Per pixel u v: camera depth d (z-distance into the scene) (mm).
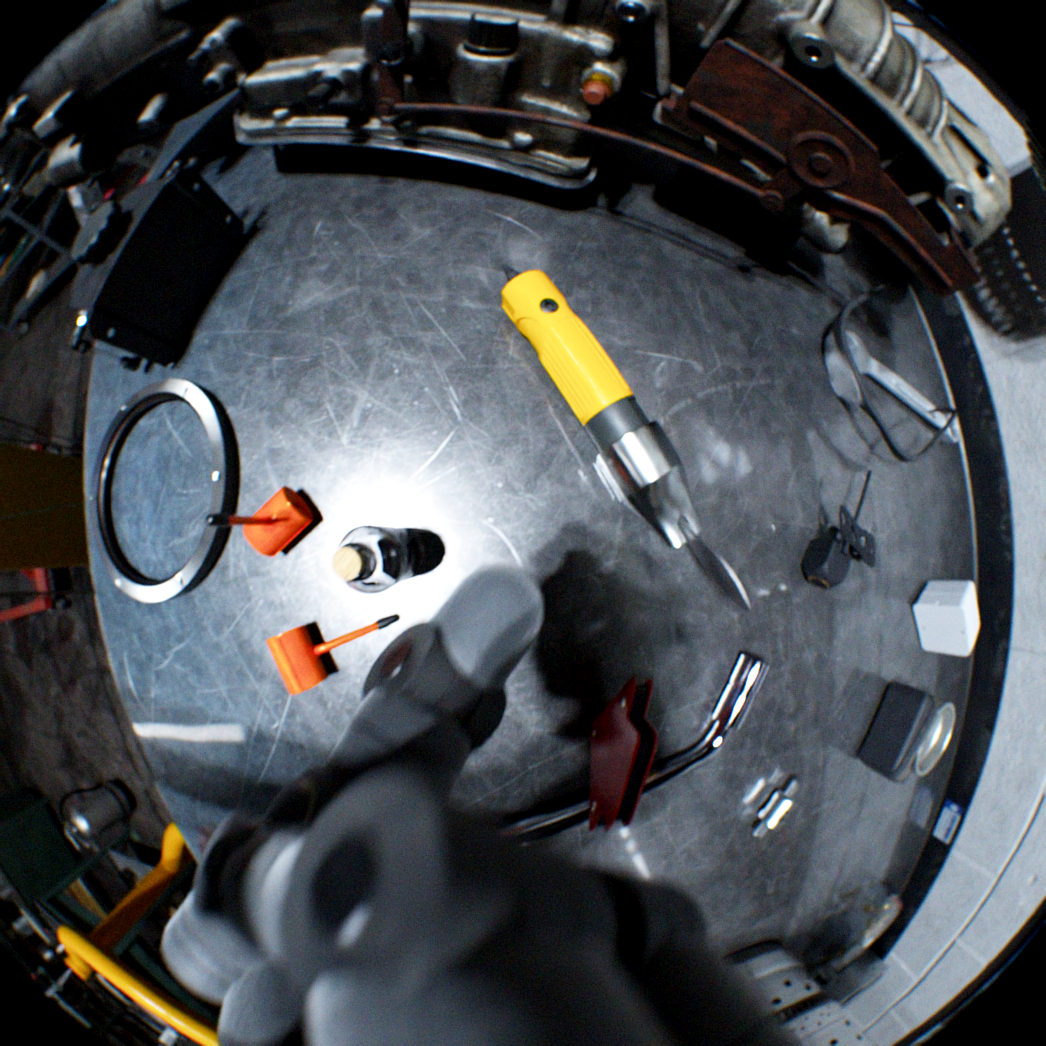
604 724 258
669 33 108
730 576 212
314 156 285
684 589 288
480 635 84
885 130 96
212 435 258
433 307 285
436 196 288
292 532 257
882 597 297
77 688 1080
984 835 169
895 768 231
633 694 226
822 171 137
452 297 286
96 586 265
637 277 293
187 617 271
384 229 285
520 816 278
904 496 302
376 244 285
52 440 1101
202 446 275
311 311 281
